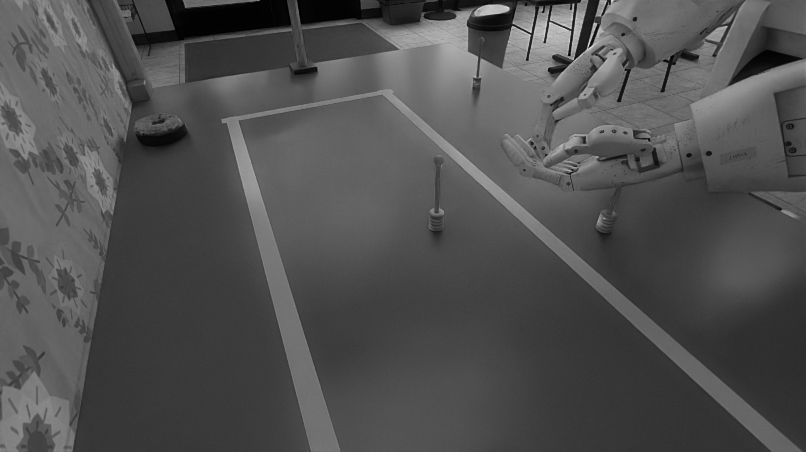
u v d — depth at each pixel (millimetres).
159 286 470
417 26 4314
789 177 314
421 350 399
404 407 355
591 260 492
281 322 427
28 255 351
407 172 653
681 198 587
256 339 412
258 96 912
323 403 359
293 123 801
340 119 811
